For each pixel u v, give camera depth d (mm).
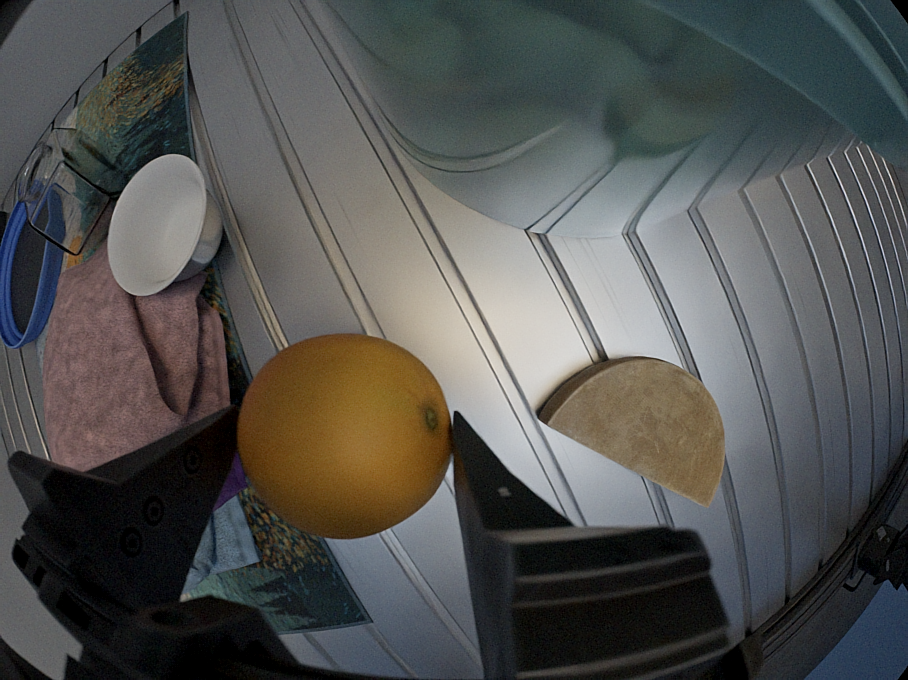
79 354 185
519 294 252
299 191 258
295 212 255
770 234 245
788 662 980
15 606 111
